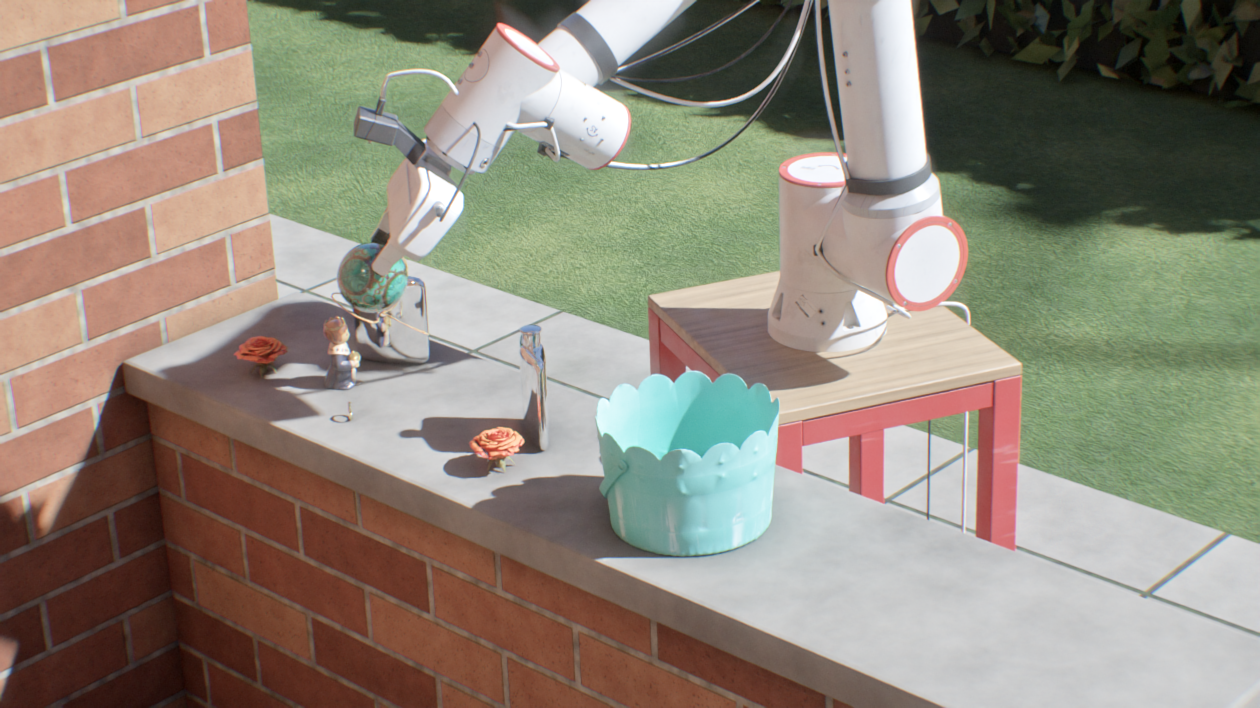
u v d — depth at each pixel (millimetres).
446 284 4542
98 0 2725
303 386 2788
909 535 2405
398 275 2523
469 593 2596
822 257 2828
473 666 2636
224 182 2932
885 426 2811
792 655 2228
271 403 2748
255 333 2937
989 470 2898
